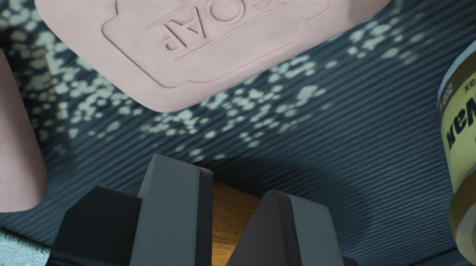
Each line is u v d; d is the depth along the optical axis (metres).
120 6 0.140
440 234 0.297
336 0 0.137
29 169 0.207
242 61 0.156
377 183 0.256
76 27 0.146
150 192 0.051
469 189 0.161
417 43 0.187
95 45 0.150
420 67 0.196
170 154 0.236
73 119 0.215
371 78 0.200
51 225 0.283
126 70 0.158
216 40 0.148
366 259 0.321
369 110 0.214
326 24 0.145
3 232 0.283
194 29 0.145
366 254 0.315
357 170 0.247
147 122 0.218
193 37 0.148
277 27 0.145
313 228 0.057
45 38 0.182
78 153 0.234
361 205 0.272
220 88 0.167
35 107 0.210
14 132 0.189
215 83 0.163
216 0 0.137
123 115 0.215
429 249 0.312
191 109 0.212
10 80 0.180
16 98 0.186
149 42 0.149
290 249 0.053
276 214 0.058
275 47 0.152
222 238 0.192
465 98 0.178
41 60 0.190
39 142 0.228
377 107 0.213
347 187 0.258
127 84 0.164
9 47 0.186
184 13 0.141
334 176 0.251
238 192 0.225
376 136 0.228
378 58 0.192
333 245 0.056
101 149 0.232
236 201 0.212
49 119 0.216
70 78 0.197
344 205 0.272
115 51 0.152
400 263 0.326
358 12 0.143
